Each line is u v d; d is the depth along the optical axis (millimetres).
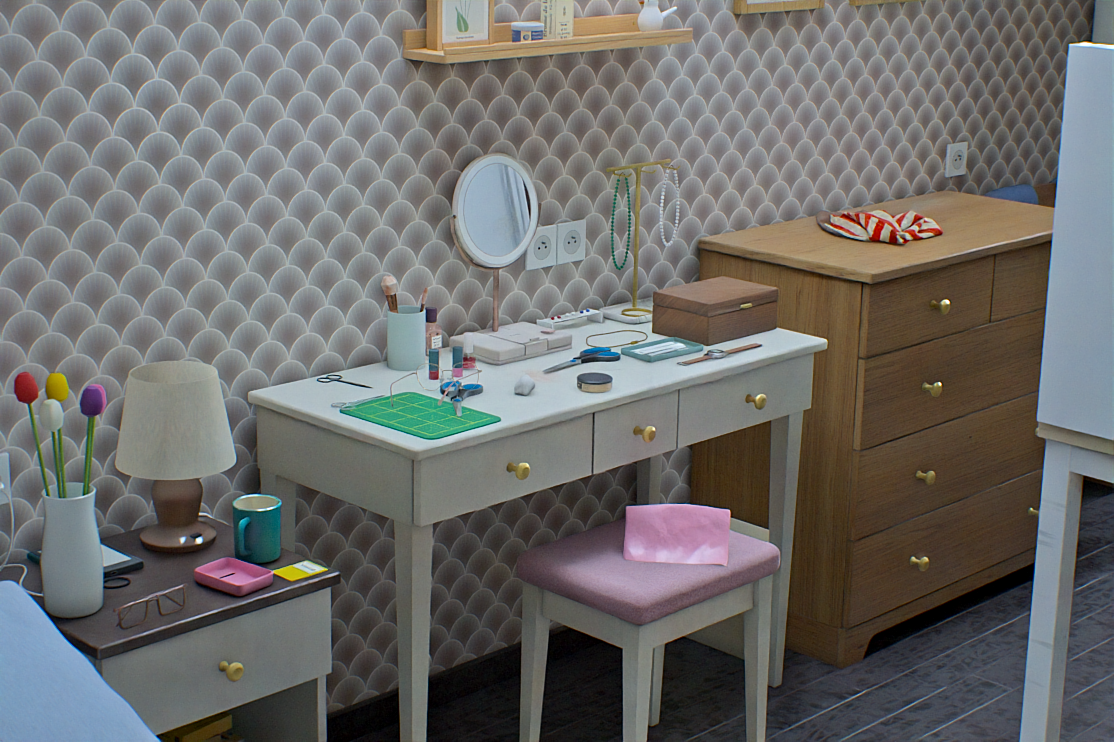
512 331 3830
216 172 3384
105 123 3208
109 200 3242
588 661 4263
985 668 4271
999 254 4363
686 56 4199
